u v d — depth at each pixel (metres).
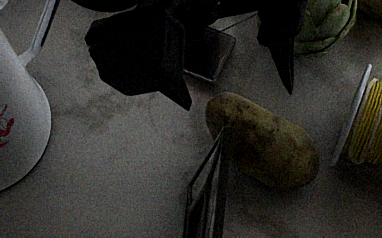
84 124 0.686
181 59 0.487
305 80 0.705
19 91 0.604
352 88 0.702
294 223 0.651
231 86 0.702
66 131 0.683
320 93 0.700
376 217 0.653
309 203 0.658
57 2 0.619
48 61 0.711
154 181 0.665
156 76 0.470
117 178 0.666
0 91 0.571
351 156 0.626
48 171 0.668
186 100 0.628
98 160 0.673
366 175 0.668
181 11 0.525
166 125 0.686
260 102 0.696
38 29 0.639
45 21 0.631
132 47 0.480
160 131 0.684
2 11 0.733
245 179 0.666
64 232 0.646
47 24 0.633
